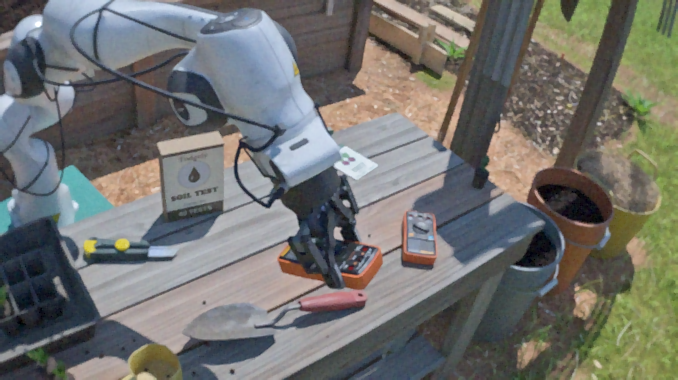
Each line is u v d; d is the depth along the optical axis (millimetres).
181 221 1127
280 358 912
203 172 1078
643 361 1706
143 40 754
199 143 1046
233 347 917
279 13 2544
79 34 716
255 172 1272
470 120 1643
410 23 3634
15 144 1090
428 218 1180
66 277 967
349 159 1343
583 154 2146
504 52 1261
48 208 1251
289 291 1024
